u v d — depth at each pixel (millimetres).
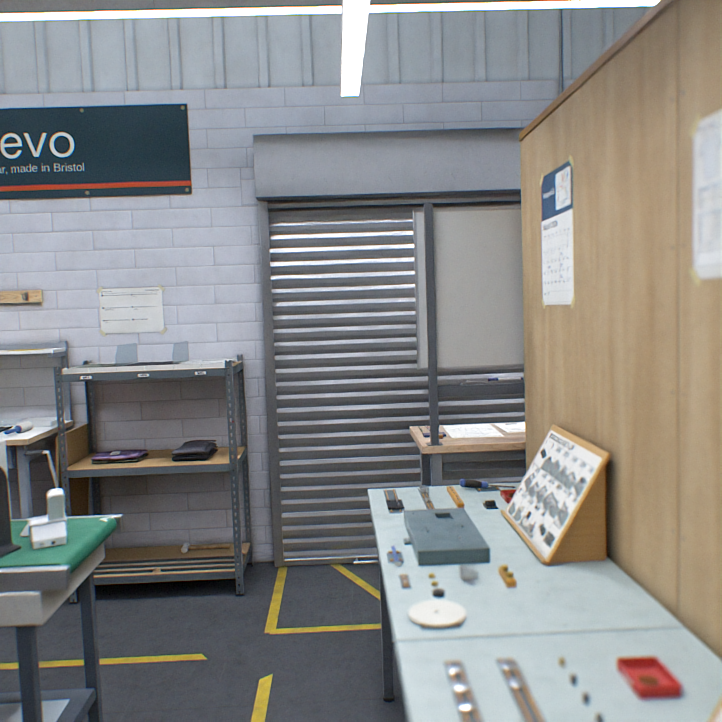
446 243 2590
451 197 3940
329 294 3949
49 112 3849
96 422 3993
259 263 3956
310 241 3932
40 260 3913
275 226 3919
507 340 2625
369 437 3990
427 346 2617
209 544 4018
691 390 1366
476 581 1687
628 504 1687
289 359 3951
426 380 3986
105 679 2819
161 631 3231
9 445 3387
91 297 3937
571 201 2003
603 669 1263
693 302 1346
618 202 1678
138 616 3402
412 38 3947
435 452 2614
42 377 3962
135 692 2713
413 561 1835
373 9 2813
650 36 1481
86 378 3492
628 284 1639
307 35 3909
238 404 4011
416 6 2799
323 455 3990
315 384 3967
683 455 1408
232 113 3887
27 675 1909
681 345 1399
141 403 3993
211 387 3998
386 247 3942
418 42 3950
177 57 3895
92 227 3908
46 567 1900
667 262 1444
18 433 3559
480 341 2622
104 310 3943
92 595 2379
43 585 1887
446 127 3933
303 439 3979
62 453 3517
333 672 2809
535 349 2424
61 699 2315
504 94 3930
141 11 2754
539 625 1445
